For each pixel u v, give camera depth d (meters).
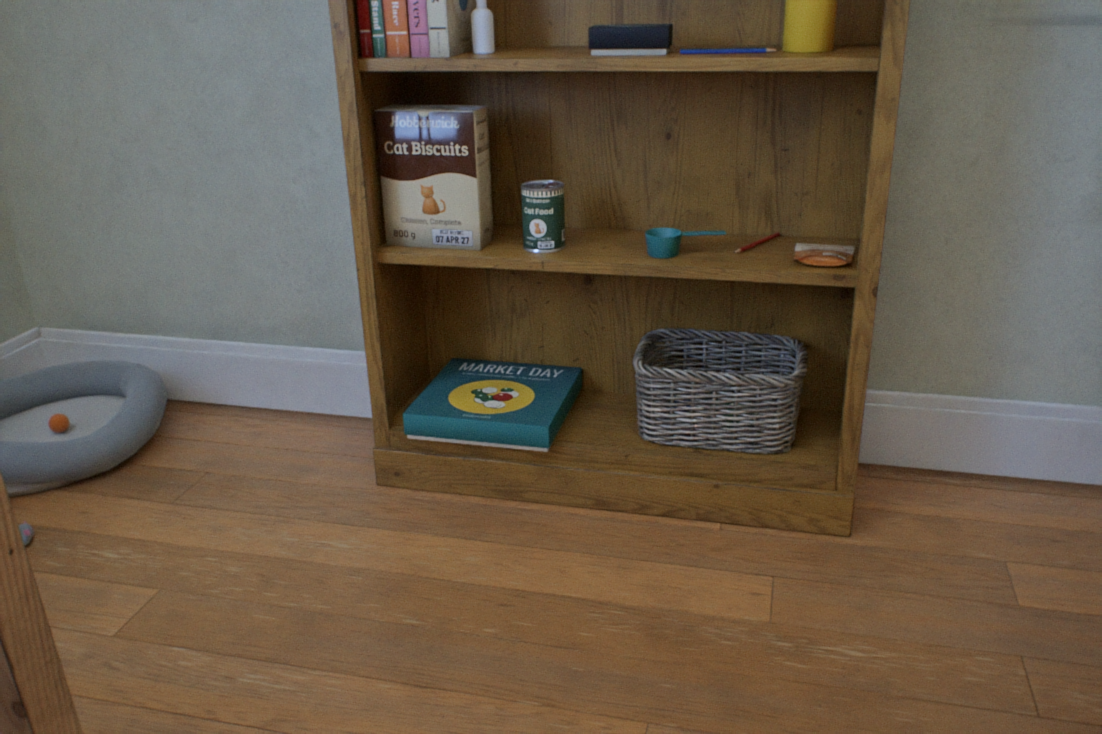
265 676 1.342
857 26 1.557
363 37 1.556
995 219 1.649
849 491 1.604
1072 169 1.591
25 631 0.487
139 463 1.934
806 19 1.438
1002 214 1.644
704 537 1.636
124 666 1.368
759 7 1.582
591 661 1.354
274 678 1.337
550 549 1.616
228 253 2.052
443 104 1.776
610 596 1.491
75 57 1.964
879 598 1.470
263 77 1.880
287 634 1.425
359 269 1.672
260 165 1.954
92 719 1.273
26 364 2.215
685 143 1.695
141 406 1.949
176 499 1.800
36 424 1.999
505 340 1.931
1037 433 1.754
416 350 1.928
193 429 2.072
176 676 1.346
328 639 1.412
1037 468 1.779
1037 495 1.735
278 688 1.319
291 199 1.966
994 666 1.324
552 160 1.766
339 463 1.913
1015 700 1.263
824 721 1.237
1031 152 1.596
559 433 1.755
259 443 2.003
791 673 1.321
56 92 2.006
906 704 1.261
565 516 1.709
